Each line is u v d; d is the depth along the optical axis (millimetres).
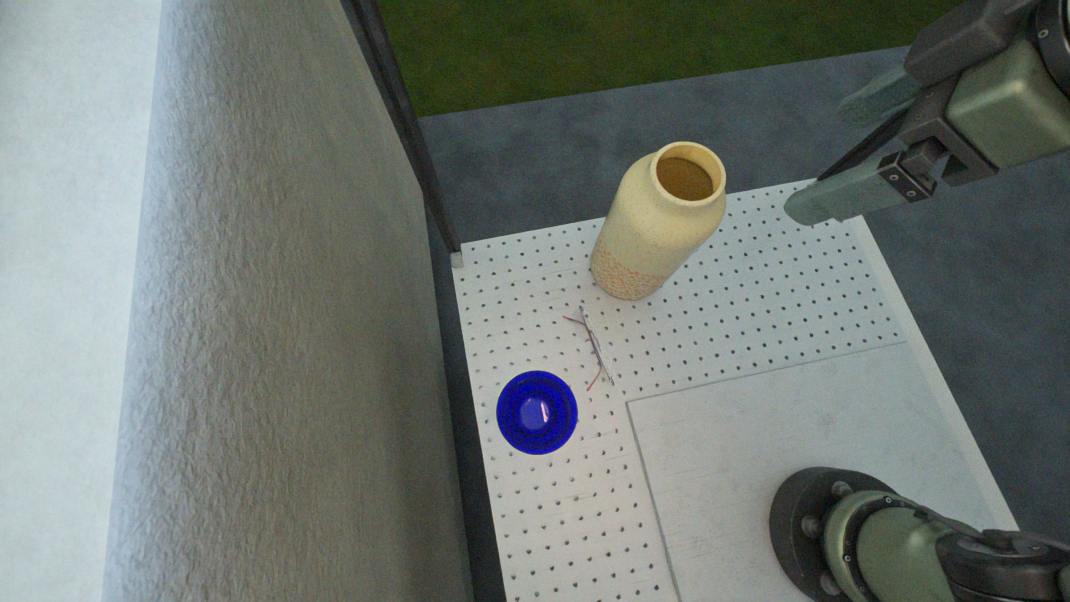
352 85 814
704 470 562
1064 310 1406
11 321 240
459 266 660
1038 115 189
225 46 391
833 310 645
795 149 1594
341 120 705
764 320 640
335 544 433
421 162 436
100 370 232
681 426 579
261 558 317
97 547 206
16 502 212
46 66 295
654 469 562
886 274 667
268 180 427
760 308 645
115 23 308
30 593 200
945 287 1429
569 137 1605
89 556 205
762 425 580
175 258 284
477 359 620
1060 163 1580
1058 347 1368
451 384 1323
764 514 546
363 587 480
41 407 226
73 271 249
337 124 680
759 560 530
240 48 417
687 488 555
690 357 622
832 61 1724
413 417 834
